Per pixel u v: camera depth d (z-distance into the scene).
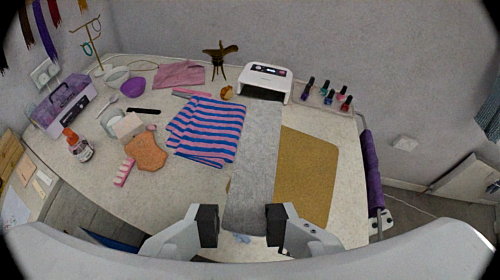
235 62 0.835
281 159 0.442
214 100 0.523
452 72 0.504
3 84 0.233
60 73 0.546
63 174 0.342
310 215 0.357
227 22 0.688
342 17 0.557
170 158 0.419
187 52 0.845
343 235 0.332
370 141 0.511
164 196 0.358
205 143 0.437
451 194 0.992
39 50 0.384
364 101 0.802
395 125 0.841
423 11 0.404
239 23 0.682
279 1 0.577
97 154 0.399
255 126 0.120
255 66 0.605
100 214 0.515
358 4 0.499
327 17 0.575
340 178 0.422
